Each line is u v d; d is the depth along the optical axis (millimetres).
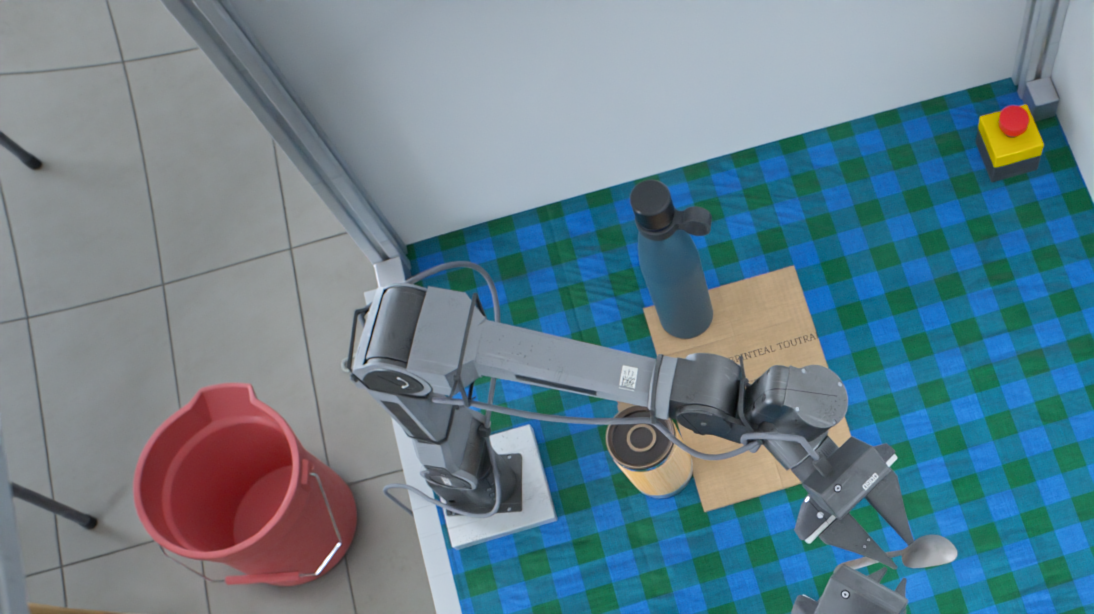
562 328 1402
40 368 2318
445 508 1312
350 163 1257
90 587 2204
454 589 1324
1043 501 1350
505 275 1420
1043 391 1384
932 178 1455
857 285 1418
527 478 1339
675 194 1448
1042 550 1335
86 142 2448
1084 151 1424
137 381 2311
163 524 1977
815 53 1331
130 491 2253
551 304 1410
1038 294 1416
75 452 2273
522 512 1329
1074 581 1326
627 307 1410
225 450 2109
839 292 1416
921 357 1395
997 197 1449
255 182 2426
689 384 948
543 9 1137
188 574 2211
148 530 1917
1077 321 1407
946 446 1367
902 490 1353
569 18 1160
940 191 1450
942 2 1313
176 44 2510
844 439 1364
